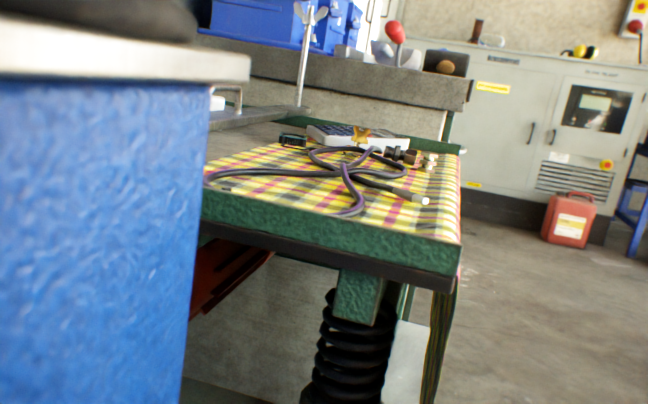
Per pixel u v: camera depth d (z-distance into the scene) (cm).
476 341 185.5
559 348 191.7
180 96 20.5
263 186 47.8
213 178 45.9
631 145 328.0
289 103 102.6
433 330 54.8
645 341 211.1
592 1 378.9
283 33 104.7
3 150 13.1
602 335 209.3
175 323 24.5
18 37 11.5
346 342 39.5
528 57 330.4
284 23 104.2
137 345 21.5
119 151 17.5
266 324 114.3
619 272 294.7
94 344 18.6
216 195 35.8
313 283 109.6
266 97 103.4
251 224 35.6
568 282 263.7
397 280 34.1
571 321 217.2
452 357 171.9
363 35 324.5
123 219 18.5
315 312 111.0
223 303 115.7
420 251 33.3
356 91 98.1
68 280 16.4
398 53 112.3
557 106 332.2
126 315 20.2
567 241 327.3
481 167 350.5
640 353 199.8
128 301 20.1
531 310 221.1
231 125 64.4
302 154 67.5
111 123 16.8
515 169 345.8
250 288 113.4
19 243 14.2
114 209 17.9
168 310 23.5
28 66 11.9
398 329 76.0
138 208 19.3
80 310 17.4
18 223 14.0
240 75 23.0
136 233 19.5
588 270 288.7
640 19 367.5
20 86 13.3
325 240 34.6
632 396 168.9
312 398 42.1
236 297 114.6
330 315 40.6
